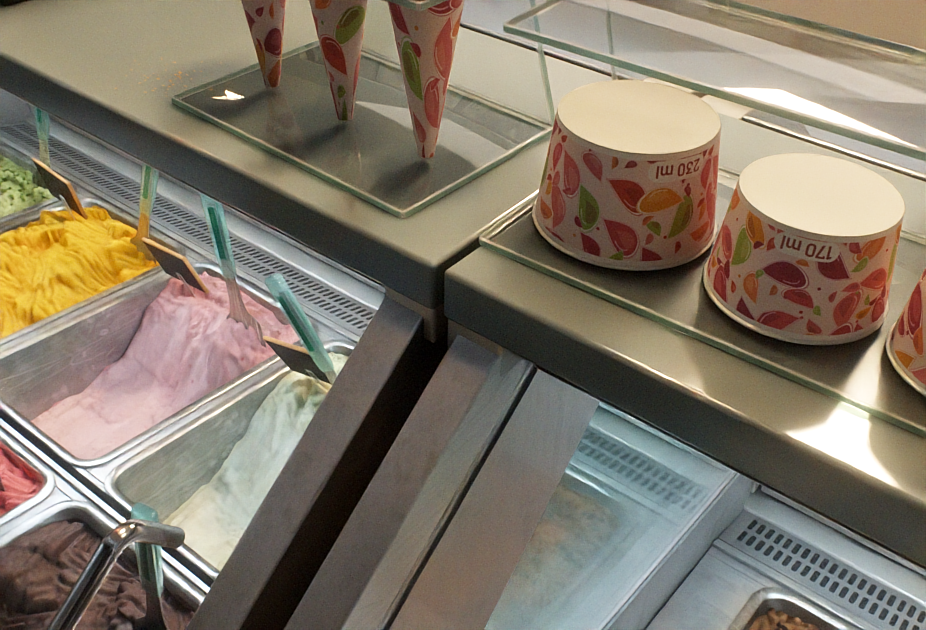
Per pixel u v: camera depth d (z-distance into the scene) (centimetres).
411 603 49.1
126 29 66.3
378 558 44.9
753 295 41.2
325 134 54.5
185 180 55.9
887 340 41.2
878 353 41.4
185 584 93.2
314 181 51.3
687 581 97.9
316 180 51.4
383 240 47.3
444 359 47.0
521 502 55.3
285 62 62.8
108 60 62.3
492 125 56.7
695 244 45.5
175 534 49.5
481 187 51.2
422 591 49.5
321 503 47.7
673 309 43.4
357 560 45.2
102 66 61.6
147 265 137.2
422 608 46.5
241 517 115.4
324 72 61.7
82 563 95.1
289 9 69.8
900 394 39.4
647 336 41.9
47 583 92.8
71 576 93.7
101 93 58.7
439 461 45.5
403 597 48.5
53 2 69.7
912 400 39.2
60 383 127.0
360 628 45.9
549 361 43.7
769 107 36.1
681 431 40.6
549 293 44.1
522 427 51.2
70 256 132.8
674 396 39.9
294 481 47.8
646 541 84.3
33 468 104.3
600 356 41.5
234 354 123.0
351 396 48.2
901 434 37.6
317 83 60.5
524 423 51.2
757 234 40.2
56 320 126.0
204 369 125.2
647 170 42.5
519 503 55.1
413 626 50.4
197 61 62.6
